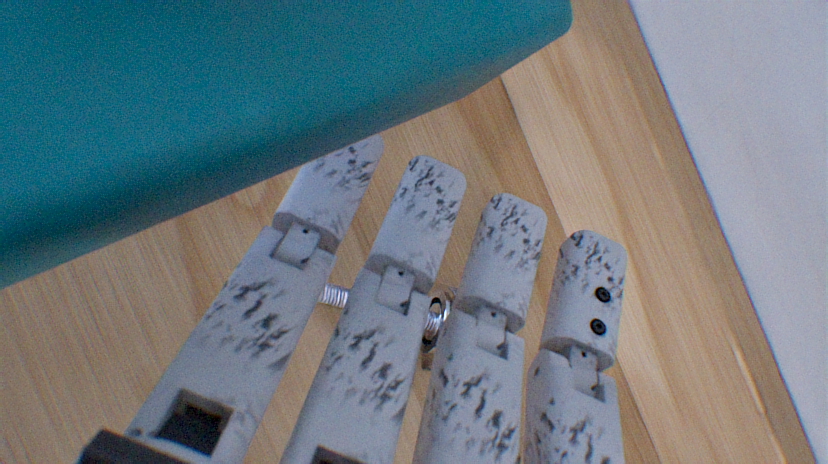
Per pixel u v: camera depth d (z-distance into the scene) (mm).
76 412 139
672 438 228
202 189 76
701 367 207
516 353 112
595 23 194
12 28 57
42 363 137
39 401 136
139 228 83
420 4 85
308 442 83
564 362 117
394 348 101
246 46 70
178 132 63
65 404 138
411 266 117
